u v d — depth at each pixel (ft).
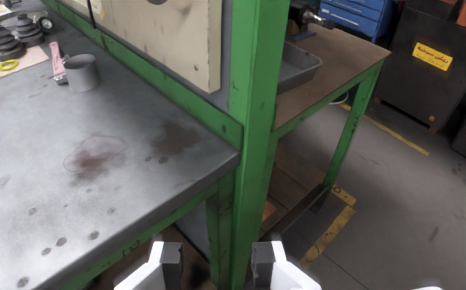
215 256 2.543
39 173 1.443
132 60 2.167
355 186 5.275
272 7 1.168
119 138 1.683
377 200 5.057
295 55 2.400
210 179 1.581
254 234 2.857
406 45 6.051
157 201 1.381
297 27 2.885
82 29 2.805
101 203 1.344
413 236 4.520
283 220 4.674
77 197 1.356
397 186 5.323
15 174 1.423
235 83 1.450
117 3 1.771
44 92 2.006
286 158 4.688
